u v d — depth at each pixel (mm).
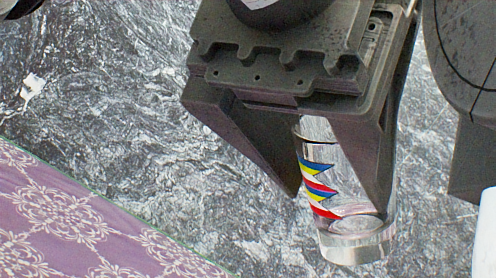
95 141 1176
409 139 1104
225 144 1145
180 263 1115
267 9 528
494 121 198
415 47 1099
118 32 1164
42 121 1187
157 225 1165
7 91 1194
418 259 1108
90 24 1170
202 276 1111
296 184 613
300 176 616
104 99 1171
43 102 1186
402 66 575
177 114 1155
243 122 576
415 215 1107
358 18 528
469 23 212
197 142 1151
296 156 612
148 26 1157
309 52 527
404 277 1112
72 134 1181
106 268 1036
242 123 575
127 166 1169
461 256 1099
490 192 213
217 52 553
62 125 1183
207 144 1149
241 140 581
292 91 525
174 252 1132
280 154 601
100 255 1054
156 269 1080
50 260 1002
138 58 1161
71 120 1180
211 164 1149
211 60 552
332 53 520
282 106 540
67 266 1006
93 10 1169
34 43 1185
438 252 1104
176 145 1157
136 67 1162
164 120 1158
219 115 568
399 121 1106
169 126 1157
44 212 1081
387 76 531
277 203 1136
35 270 974
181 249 1145
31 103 1189
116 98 1168
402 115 1105
